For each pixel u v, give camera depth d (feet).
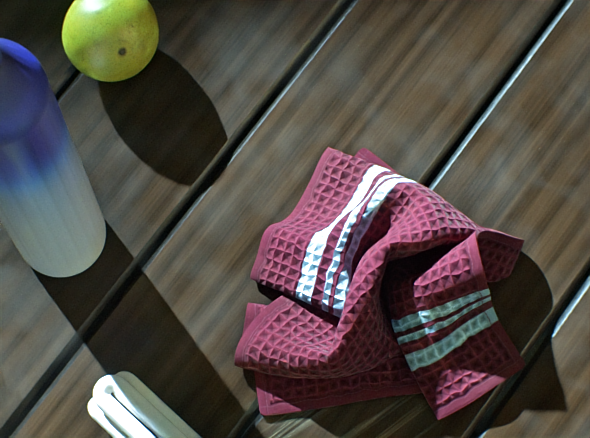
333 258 3.329
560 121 3.546
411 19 3.626
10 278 3.470
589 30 3.608
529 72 3.582
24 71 2.619
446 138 3.540
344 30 3.621
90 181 3.531
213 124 3.563
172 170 3.534
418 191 3.346
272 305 3.388
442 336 3.316
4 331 3.436
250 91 3.584
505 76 3.611
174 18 3.641
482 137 3.539
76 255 3.332
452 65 3.590
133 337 3.425
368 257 3.272
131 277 3.503
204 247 3.480
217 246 3.480
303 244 3.367
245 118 3.567
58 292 3.459
